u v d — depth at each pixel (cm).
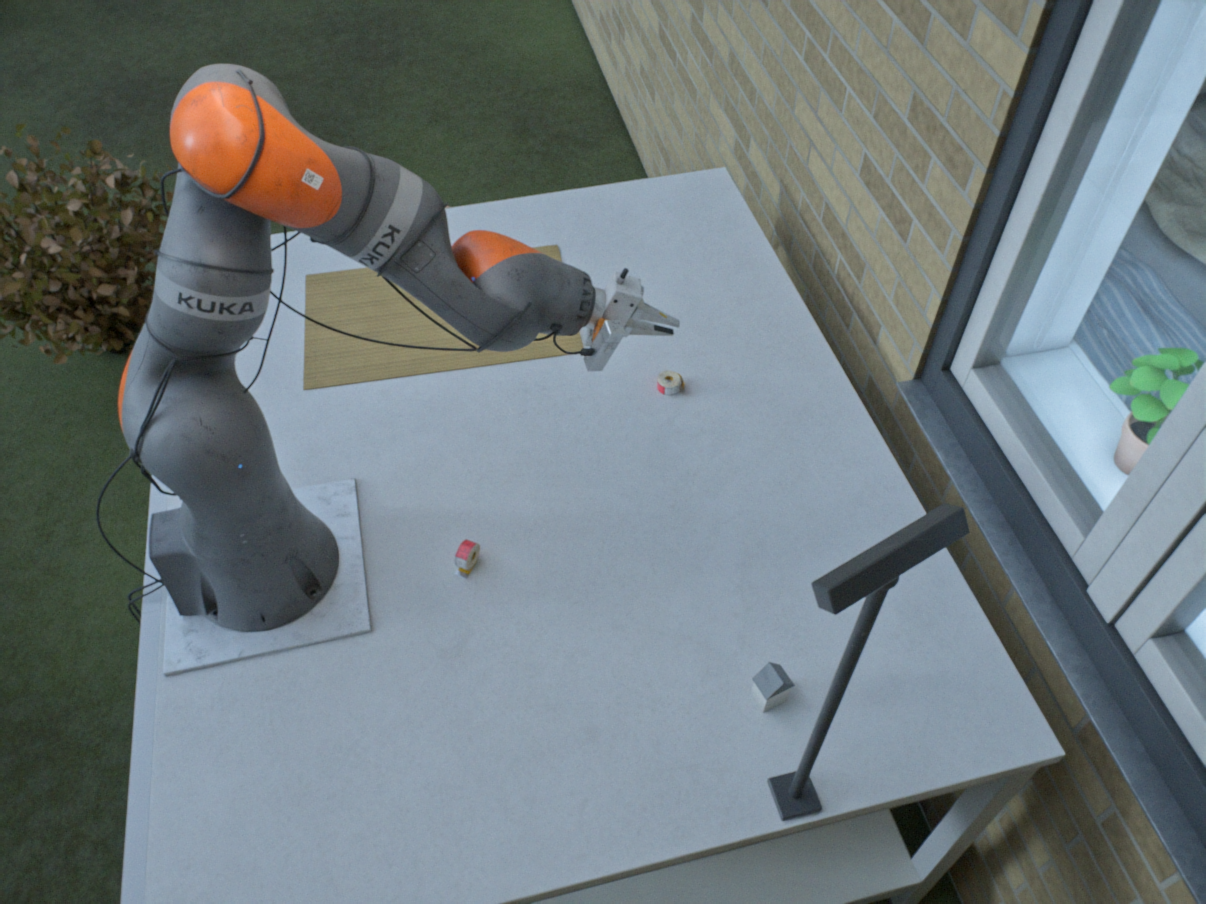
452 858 130.4
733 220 222.3
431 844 131.6
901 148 177.3
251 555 143.2
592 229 220.4
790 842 191.4
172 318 117.6
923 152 169.8
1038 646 159.8
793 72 220.8
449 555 162.4
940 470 183.2
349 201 113.4
